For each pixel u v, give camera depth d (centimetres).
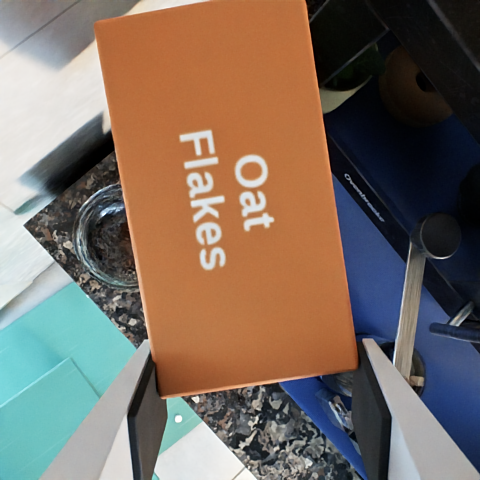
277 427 54.7
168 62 12.4
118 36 12.3
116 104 12.5
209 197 12.6
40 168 43.3
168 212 12.6
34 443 63.4
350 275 57.1
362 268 57.5
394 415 10.4
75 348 135.9
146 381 12.1
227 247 12.6
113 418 10.6
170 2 32.3
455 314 51.2
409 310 43.4
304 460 55.2
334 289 12.6
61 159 46.1
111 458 9.7
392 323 58.1
